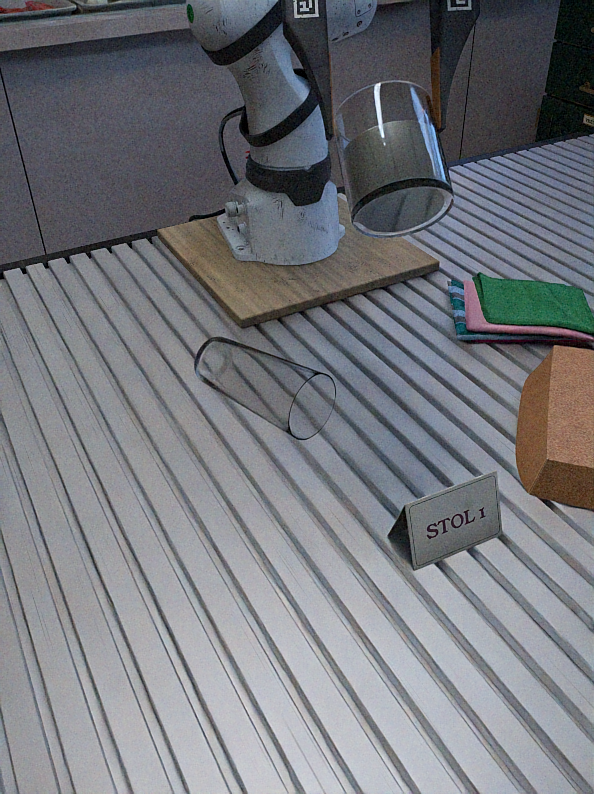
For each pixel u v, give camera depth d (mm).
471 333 914
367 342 929
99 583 645
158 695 545
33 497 716
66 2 1787
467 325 926
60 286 1078
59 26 1646
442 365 881
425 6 2110
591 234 1163
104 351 921
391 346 917
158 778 497
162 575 635
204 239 1142
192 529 678
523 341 916
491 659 564
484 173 1386
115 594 620
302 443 772
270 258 1066
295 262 1062
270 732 524
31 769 503
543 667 557
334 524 679
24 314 999
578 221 1216
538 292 984
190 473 738
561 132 2212
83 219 1957
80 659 585
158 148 1953
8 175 1808
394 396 839
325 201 1053
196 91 1922
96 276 1084
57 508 703
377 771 497
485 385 849
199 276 1047
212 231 1165
